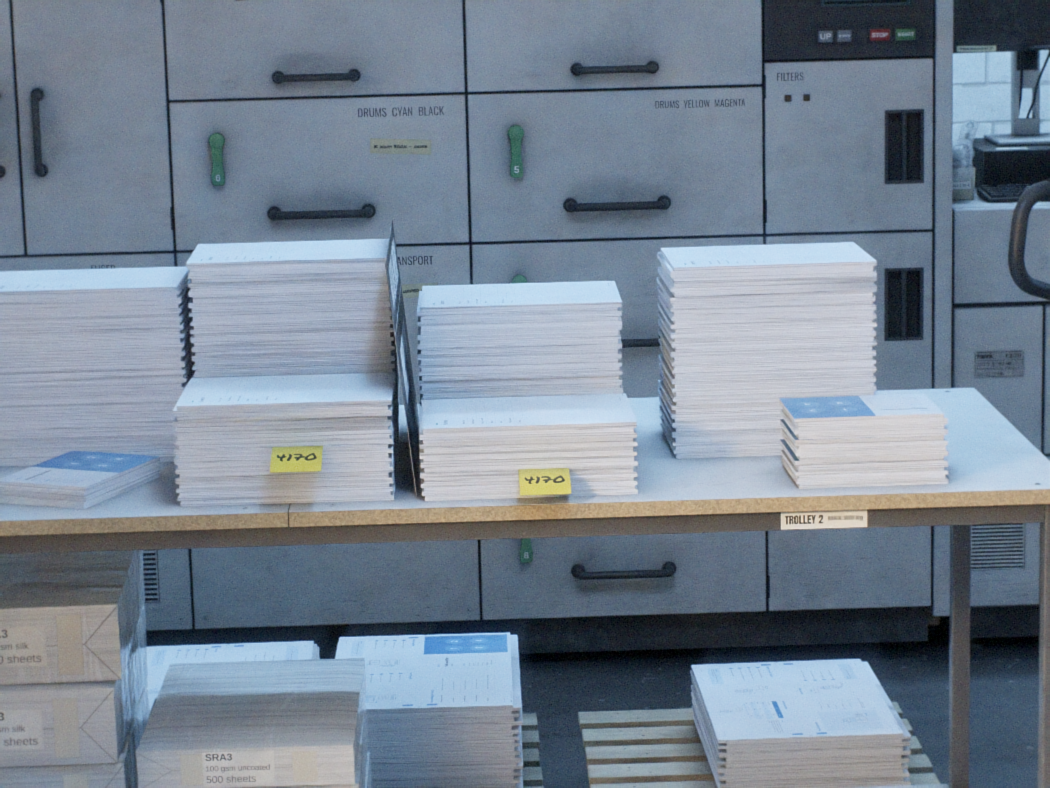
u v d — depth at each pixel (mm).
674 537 5893
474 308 3966
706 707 4829
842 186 5759
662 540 5894
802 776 4657
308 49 5673
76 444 4032
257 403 3724
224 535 3720
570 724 5580
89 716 3935
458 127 5712
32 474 3835
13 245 5733
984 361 5853
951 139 5747
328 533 3723
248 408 3724
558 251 5768
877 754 4656
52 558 4195
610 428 3735
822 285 3933
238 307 3995
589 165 5735
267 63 5676
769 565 5912
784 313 3941
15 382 4012
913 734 5461
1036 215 5797
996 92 7786
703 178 5747
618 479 3749
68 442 4032
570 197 5747
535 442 3735
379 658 4909
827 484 3762
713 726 4721
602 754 4951
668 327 3989
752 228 5770
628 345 5756
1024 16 6108
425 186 5734
